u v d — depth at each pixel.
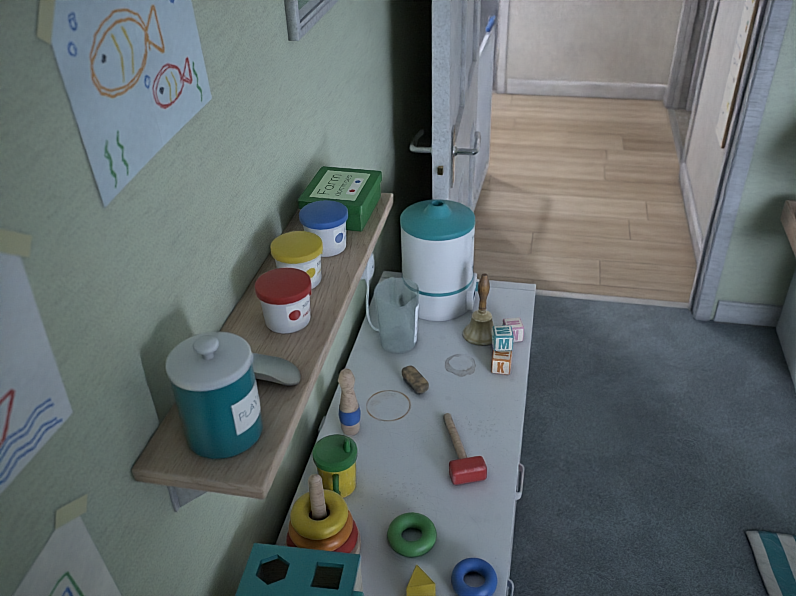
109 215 0.737
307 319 1.011
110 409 0.771
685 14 4.336
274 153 1.159
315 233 1.129
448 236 1.620
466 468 1.342
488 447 1.428
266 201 1.144
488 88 3.656
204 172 0.930
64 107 0.655
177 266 0.883
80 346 0.710
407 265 1.707
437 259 1.652
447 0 1.592
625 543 2.129
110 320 0.755
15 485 0.638
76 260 0.692
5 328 0.607
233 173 1.015
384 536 1.272
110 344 0.760
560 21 4.634
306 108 1.288
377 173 1.274
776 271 2.774
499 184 3.913
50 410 0.671
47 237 0.649
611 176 3.947
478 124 3.429
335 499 1.217
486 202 3.761
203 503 1.019
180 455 0.833
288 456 1.368
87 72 0.681
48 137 0.638
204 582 1.048
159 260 0.841
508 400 1.530
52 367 0.668
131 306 0.792
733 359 2.749
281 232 1.222
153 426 0.863
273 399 0.901
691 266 3.245
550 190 3.843
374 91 1.756
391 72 1.915
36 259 0.637
